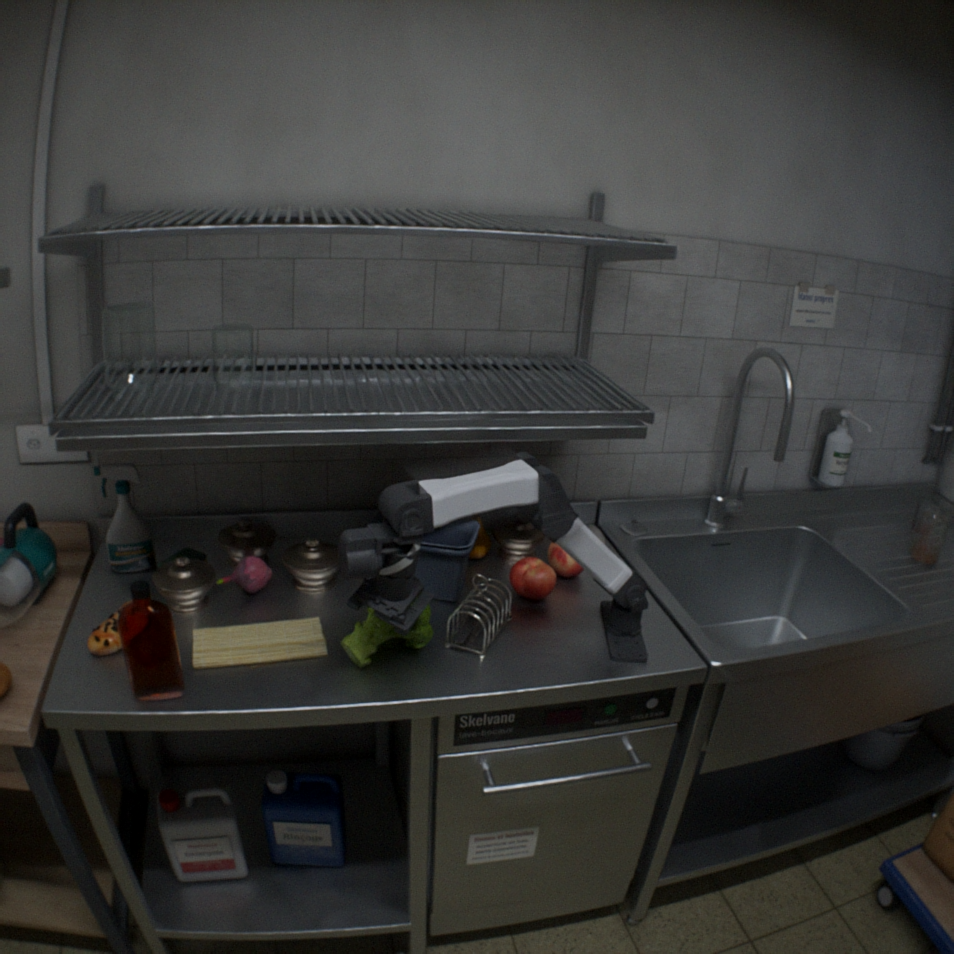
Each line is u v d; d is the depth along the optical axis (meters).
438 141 1.501
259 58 1.337
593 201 1.618
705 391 1.885
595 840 1.573
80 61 1.219
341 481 1.728
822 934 1.677
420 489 1.170
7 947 1.318
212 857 1.502
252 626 1.371
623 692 1.353
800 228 1.787
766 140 1.674
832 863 1.931
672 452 1.928
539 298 1.684
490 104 1.496
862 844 1.993
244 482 1.668
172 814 1.466
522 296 1.672
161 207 1.402
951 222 1.900
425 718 1.288
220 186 1.421
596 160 1.599
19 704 1.093
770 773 2.053
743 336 1.854
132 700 1.142
